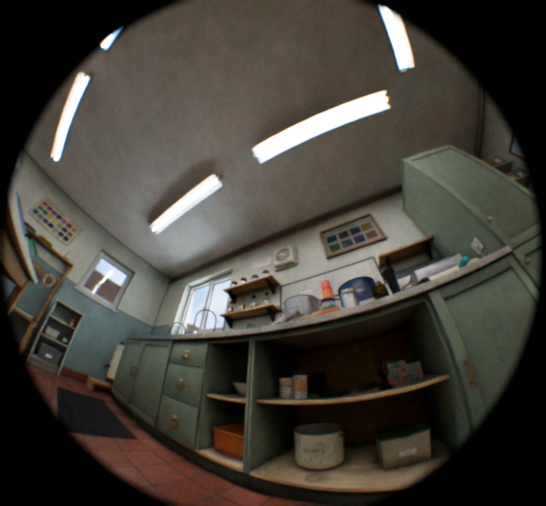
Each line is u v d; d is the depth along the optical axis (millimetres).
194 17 586
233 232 2477
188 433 647
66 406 503
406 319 850
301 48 856
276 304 1726
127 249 2710
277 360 1038
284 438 736
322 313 816
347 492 268
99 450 316
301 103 1242
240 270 2385
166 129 1359
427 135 1256
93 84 782
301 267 1863
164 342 1275
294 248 2052
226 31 729
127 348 1592
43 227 1313
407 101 1052
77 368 1269
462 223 712
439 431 374
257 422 640
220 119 1351
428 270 770
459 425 244
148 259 2988
